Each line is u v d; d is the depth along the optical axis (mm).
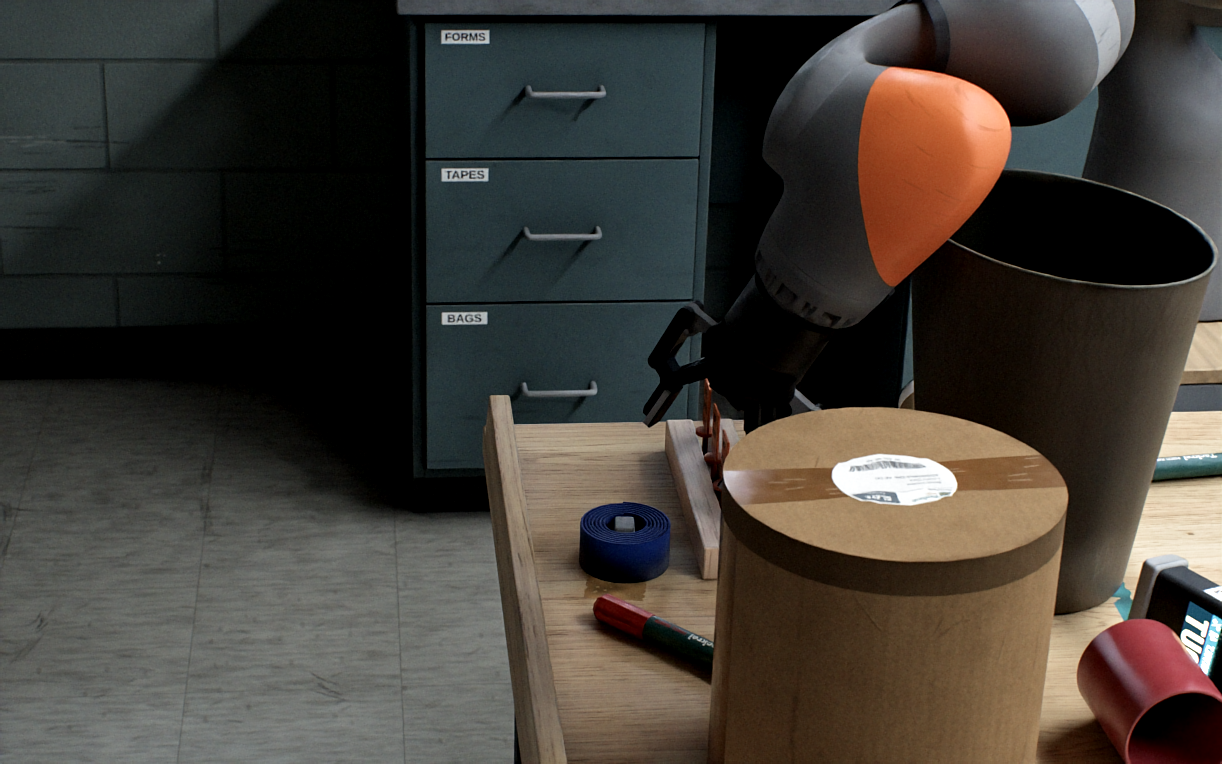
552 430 2079
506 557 1769
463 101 3415
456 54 3384
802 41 4046
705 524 1858
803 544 1391
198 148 4062
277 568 3589
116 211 4094
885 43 1682
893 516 1424
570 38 3393
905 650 1398
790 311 1689
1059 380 1686
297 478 3874
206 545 3650
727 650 1481
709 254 4255
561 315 3578
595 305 3577
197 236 4130
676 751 1610
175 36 3974
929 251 1642
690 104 3457
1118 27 1724
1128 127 2282
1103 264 1849
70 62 3972
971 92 1605
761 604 1432
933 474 1480
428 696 3264
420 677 3310
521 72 3407
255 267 4167
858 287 1651
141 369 4221
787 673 1432
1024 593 1415
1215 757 1589
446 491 3762
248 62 4007
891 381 3747
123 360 4210
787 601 1413
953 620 1393
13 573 3548
